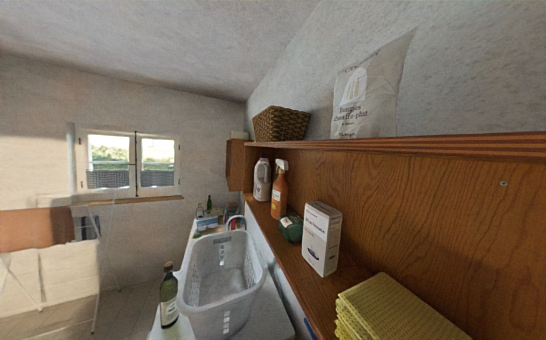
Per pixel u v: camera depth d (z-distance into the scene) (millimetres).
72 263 1644
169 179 2039
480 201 238
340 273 389
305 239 431
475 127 250
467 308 246
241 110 2328
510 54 221
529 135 90
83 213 1647
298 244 497
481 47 246
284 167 643
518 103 214
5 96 1340
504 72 225
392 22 375
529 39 207
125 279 1875
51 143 1493
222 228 1806
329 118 576
